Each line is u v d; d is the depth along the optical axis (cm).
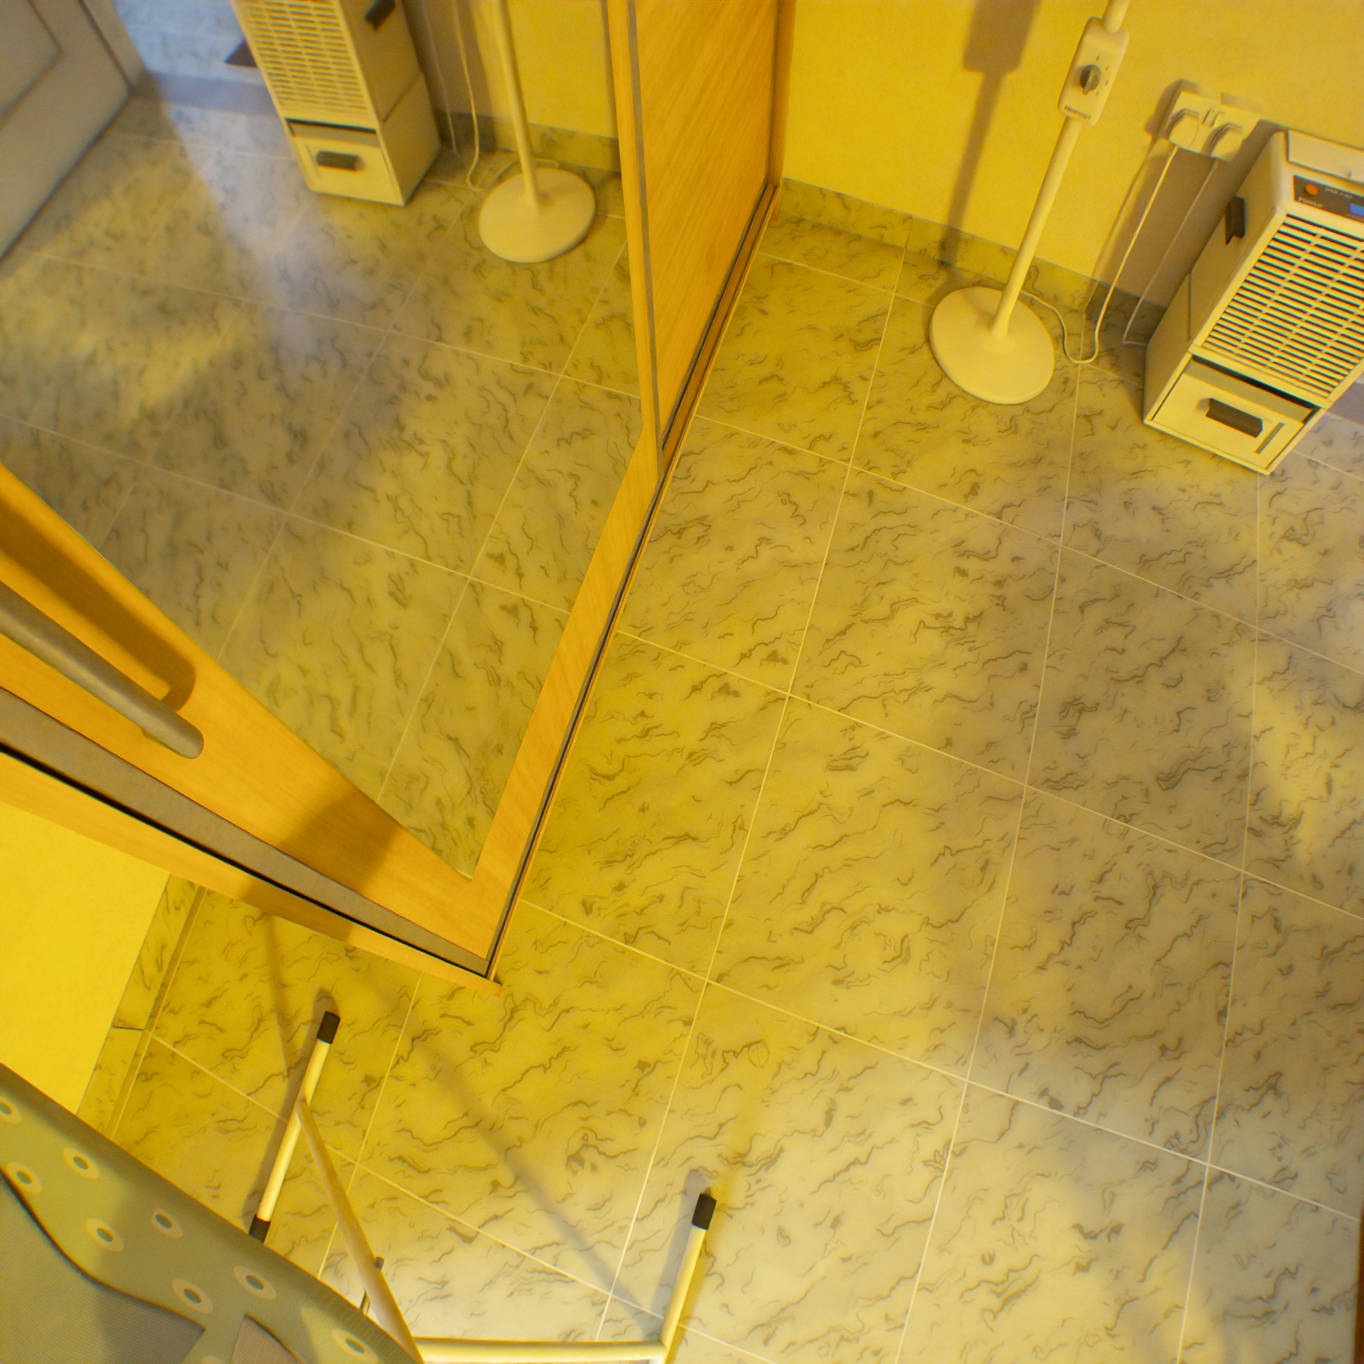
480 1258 112.0
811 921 126.7
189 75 30.6
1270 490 150.1
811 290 168.1
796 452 154.4
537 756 114.5
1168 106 123.4
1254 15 108.1
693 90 103.5
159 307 33.2
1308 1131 112.0
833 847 130.3
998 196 152.2
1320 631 139.7
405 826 76.9
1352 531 146.7
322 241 42.6
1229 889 125.0
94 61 26.6
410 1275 111.2
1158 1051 117.5
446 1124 118.4
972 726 135.9
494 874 109.2
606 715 138.6
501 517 79.8
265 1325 34.6
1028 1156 113.8
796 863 129.7
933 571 145.5
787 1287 109.6
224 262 36.1
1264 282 118.9
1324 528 147.0
